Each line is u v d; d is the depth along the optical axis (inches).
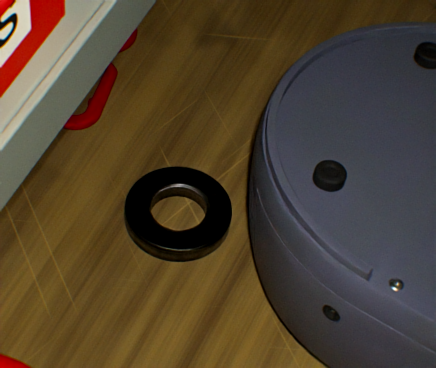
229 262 25.75
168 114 28.27
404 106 23.87
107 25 16.59
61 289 24.96
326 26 30.61
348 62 24.58
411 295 20.51
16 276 25.07
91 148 27.42
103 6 16.43
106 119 28.01
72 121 27.50
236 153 27.69
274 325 24.84
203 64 29.40
